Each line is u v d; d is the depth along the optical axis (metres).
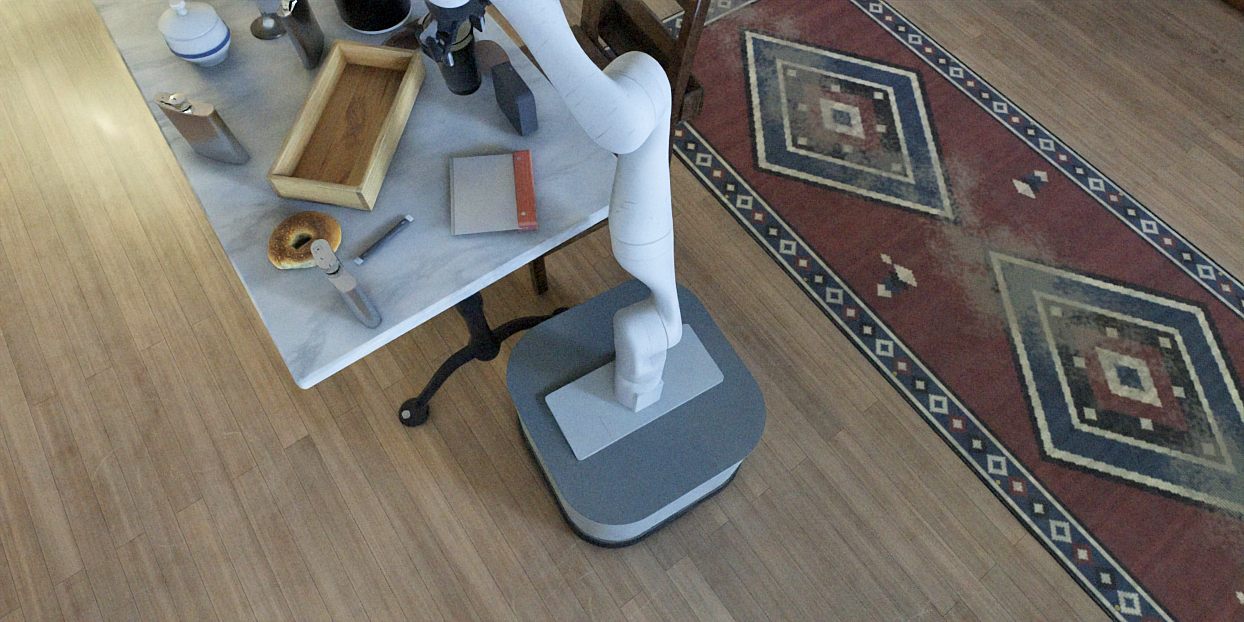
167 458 1.546
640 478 1.282
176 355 1.663
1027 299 1.860
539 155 1.105
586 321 1.433
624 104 0.740
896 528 1.555
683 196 1.972
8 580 1.412
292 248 0.977
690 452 1.311
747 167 2.029
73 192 1.871
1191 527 1.587
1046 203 2.023
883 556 1.525
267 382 1.643
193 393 1.620
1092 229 1.986
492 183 1.059
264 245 0.998
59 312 1.701
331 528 1.493
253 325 1.711
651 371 1.163
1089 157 2.126
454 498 1.536
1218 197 2.075
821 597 1.477
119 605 1.401
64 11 2.196
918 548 1.537
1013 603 1.492
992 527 1.568
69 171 1.903
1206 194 2.078
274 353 1.679
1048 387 1.738
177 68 1.153
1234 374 1.783
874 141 2.104
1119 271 1.920
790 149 2.071
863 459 1.628
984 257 1.919
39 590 1.406
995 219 1.985
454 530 1.504
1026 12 2.441
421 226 1.028
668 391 1.357
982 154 2.102
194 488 1.518
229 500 1.510
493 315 1.759
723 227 1.927
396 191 1.056
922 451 1.645
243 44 1.188
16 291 1.722
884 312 1.817
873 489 1.595
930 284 1.867
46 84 2.048
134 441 1.560
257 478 1.535
